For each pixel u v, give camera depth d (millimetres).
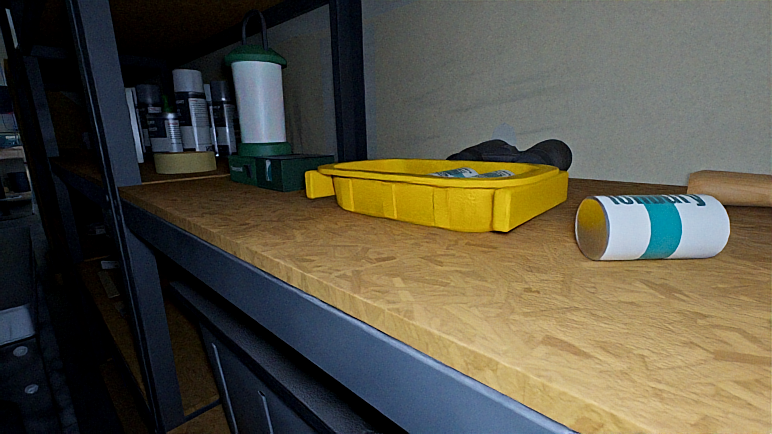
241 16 1002
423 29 665
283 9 893
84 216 1959
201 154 693
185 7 922
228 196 418
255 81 480
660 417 90
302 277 190
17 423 1359
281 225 283
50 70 1756
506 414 113
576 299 152
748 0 381
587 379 104
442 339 128
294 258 209
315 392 314
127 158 519
